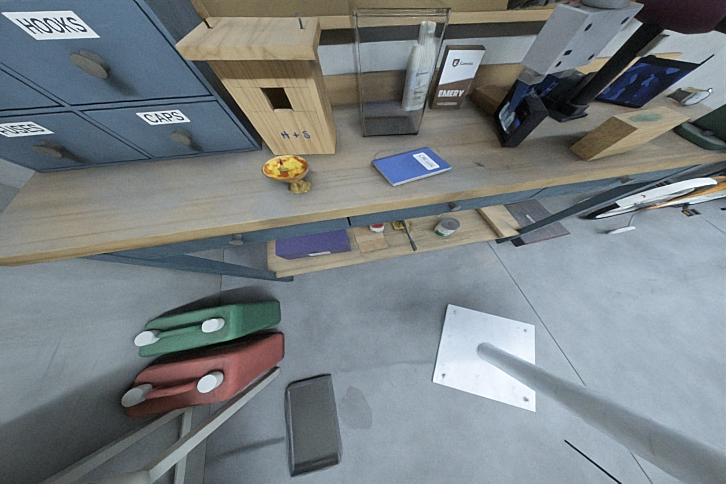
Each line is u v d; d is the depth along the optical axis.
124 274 0.636
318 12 0.276
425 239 0.968
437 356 0.871
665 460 0.310
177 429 0.651
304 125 0.279
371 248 0.932
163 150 0.304
